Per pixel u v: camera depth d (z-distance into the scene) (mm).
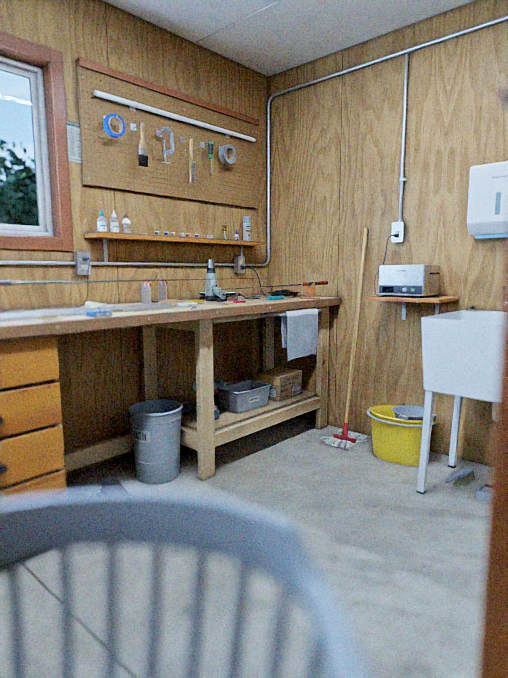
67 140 2313
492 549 735
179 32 2712
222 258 3171
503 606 733
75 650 1353
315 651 465
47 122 2292
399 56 2696
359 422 3136
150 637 597
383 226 2872
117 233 2429
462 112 2503
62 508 601
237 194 3183
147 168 2646
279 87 3282
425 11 2506
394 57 2716
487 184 2341
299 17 2558
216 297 2792
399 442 2610
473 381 2045
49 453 1766
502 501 717
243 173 3207
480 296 2540
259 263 3450
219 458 2728
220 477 2478
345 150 2991
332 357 3225
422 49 2607
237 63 3108
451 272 2629
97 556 1797
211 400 2425
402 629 1426
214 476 2490
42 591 1603
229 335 3289
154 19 2572
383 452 2686
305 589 477
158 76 2674
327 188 3109
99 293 2528
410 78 2668
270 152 3396
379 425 2682
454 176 2564
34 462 1727
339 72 2936
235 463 2657
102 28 2405
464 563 1745
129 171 2564
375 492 2303
